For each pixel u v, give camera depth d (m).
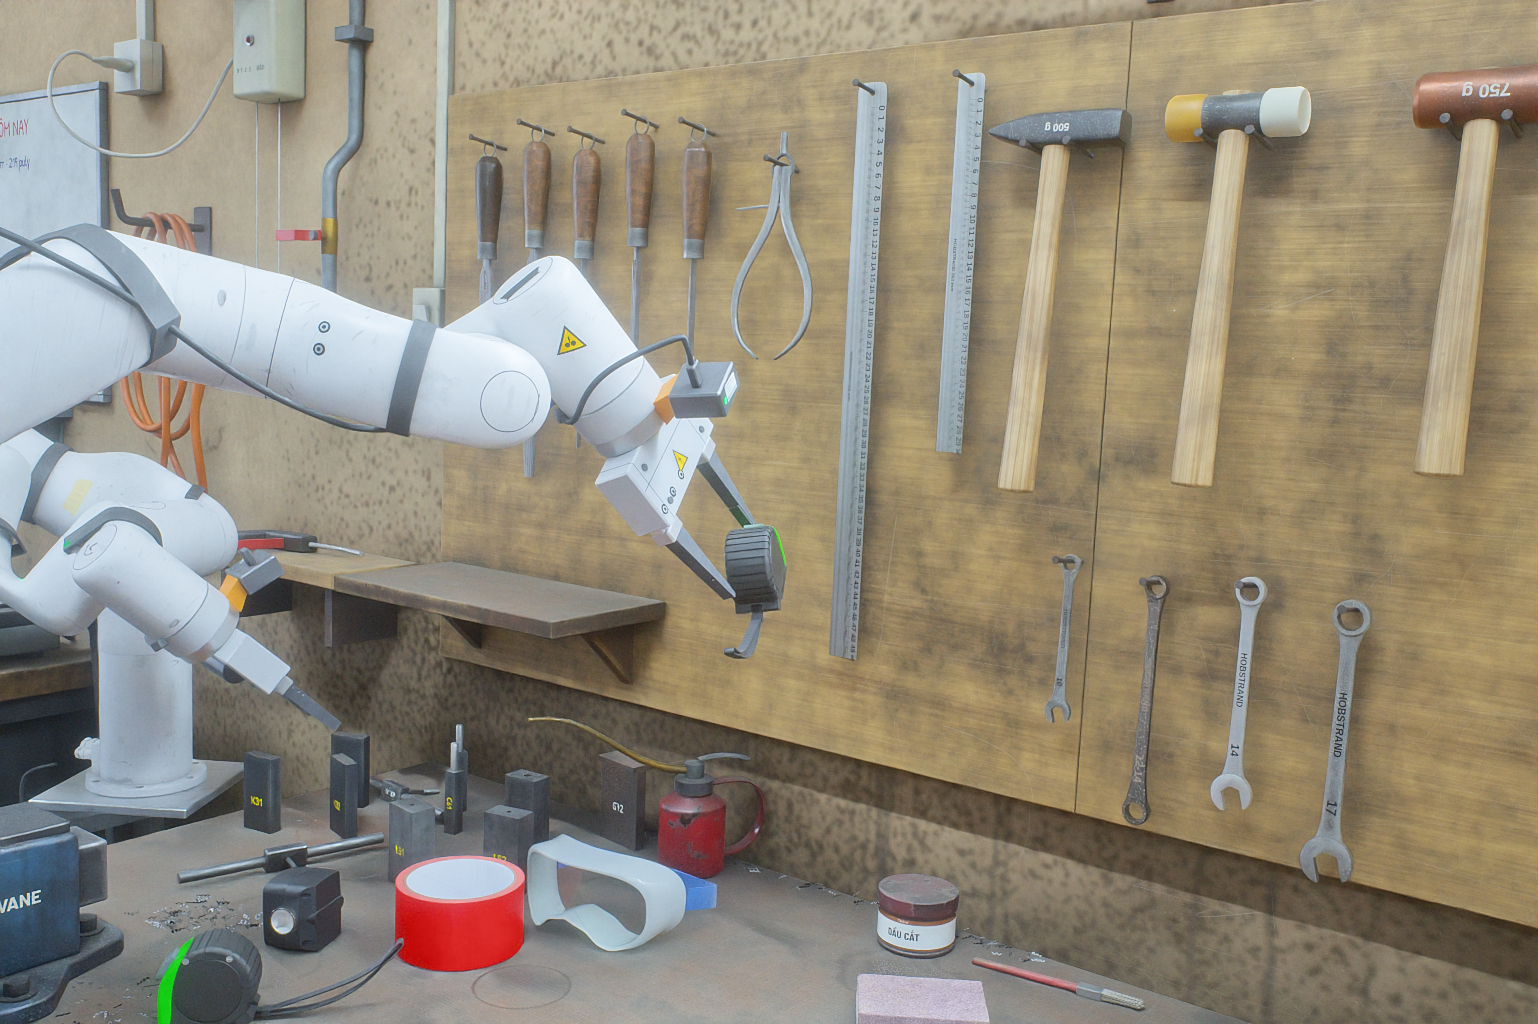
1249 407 1.083
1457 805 1.014
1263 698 1.093
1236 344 1.086
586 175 1.438
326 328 0.913
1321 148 1.038
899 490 1.279
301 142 1.831
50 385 0.798
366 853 1.410
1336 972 1.107
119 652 1.505
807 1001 1.131
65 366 0.799
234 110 1.916
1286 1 1.078
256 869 1.355
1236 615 1.101
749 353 1.315
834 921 1.293
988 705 1.239
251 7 1.785
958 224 1.196
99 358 0.807
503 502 1.598
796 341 1.285
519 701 1.655
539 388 0.965
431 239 1.691
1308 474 1.060
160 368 0.898
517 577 1.565
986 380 1.218
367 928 1.232
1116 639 1.162
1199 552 1.115
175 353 0.889
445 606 1.417
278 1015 1.068
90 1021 1.046
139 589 1.313
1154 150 1.114
